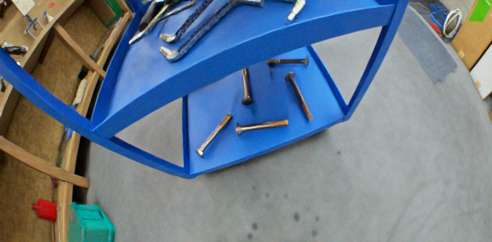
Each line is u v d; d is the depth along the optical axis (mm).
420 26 668
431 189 347
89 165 813
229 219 512
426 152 411
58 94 803
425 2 771
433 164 380
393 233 348
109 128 175
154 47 256
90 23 1288
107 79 231
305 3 207
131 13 1674
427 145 420
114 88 245
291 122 474
